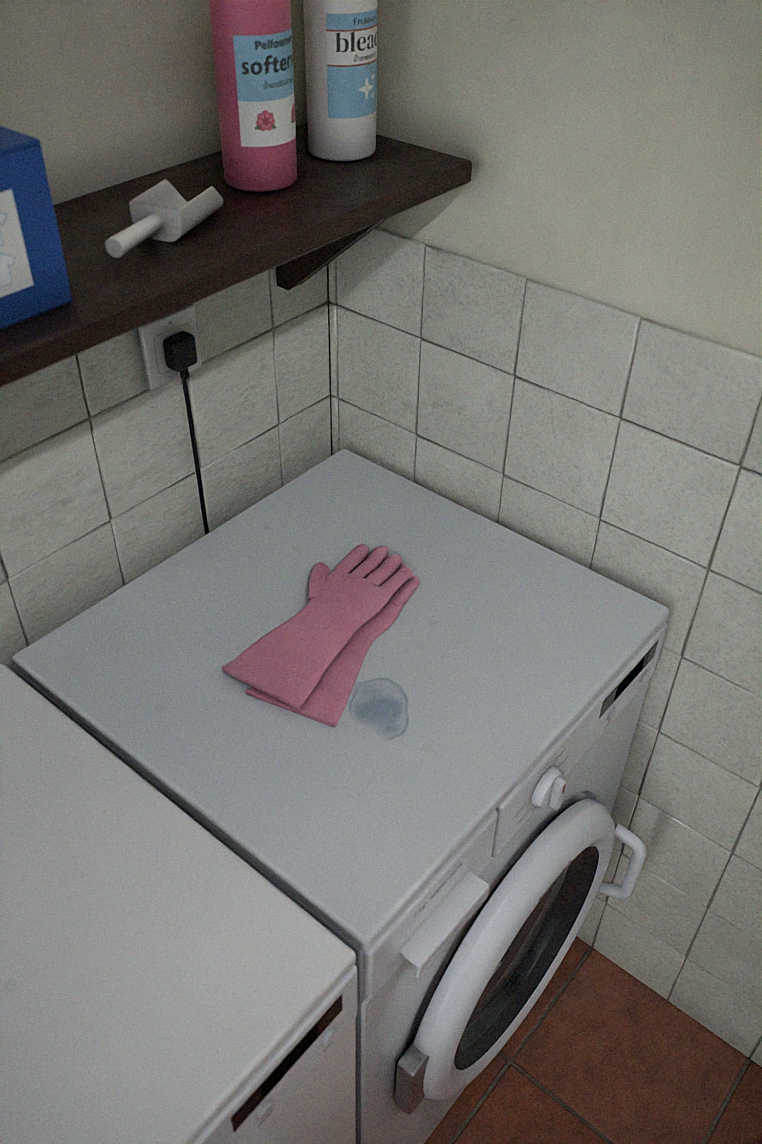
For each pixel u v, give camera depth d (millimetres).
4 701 1109
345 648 1180
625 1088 1612
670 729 1379
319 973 872
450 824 993
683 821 1458
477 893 1027
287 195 1015
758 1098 1603
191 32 1040
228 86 957
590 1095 1603
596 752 1277
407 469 1468
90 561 1256
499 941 1136
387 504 1403
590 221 1073
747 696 1257
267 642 1165
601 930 1747
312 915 944
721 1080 1623
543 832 1208
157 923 906
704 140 951
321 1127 1047
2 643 1201
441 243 1222
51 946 888
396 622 1217
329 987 870
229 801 1010
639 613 1236
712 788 1383
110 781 1027
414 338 1325
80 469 1177
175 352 1161
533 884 1162
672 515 1192
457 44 1072
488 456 1345
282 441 1456
